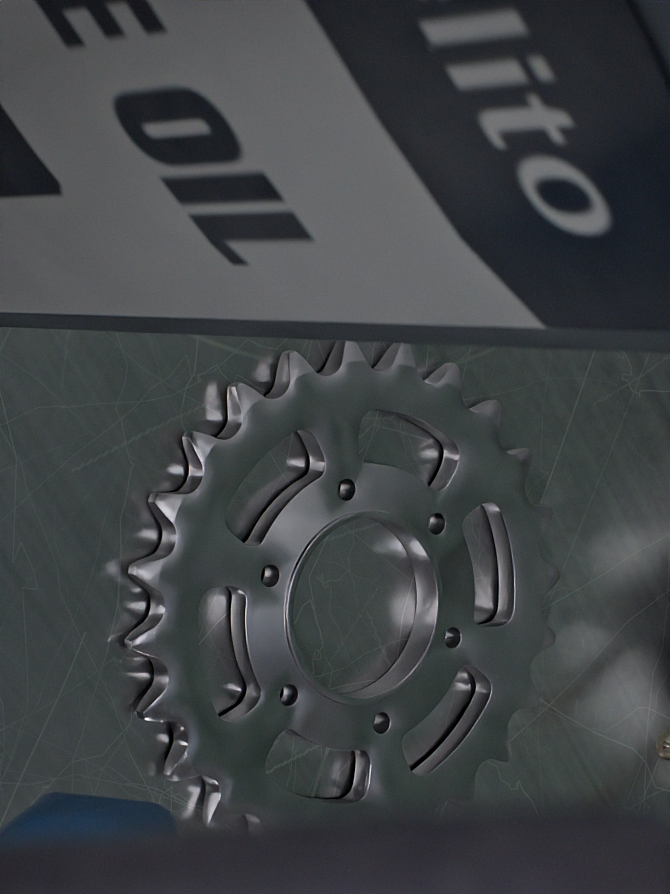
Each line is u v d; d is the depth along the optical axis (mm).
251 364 309
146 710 301
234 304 193
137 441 300
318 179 165
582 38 134
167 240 188
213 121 168
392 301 175
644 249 147
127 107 175
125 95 174
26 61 180
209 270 189
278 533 310
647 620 358
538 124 143
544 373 340
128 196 186
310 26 151
